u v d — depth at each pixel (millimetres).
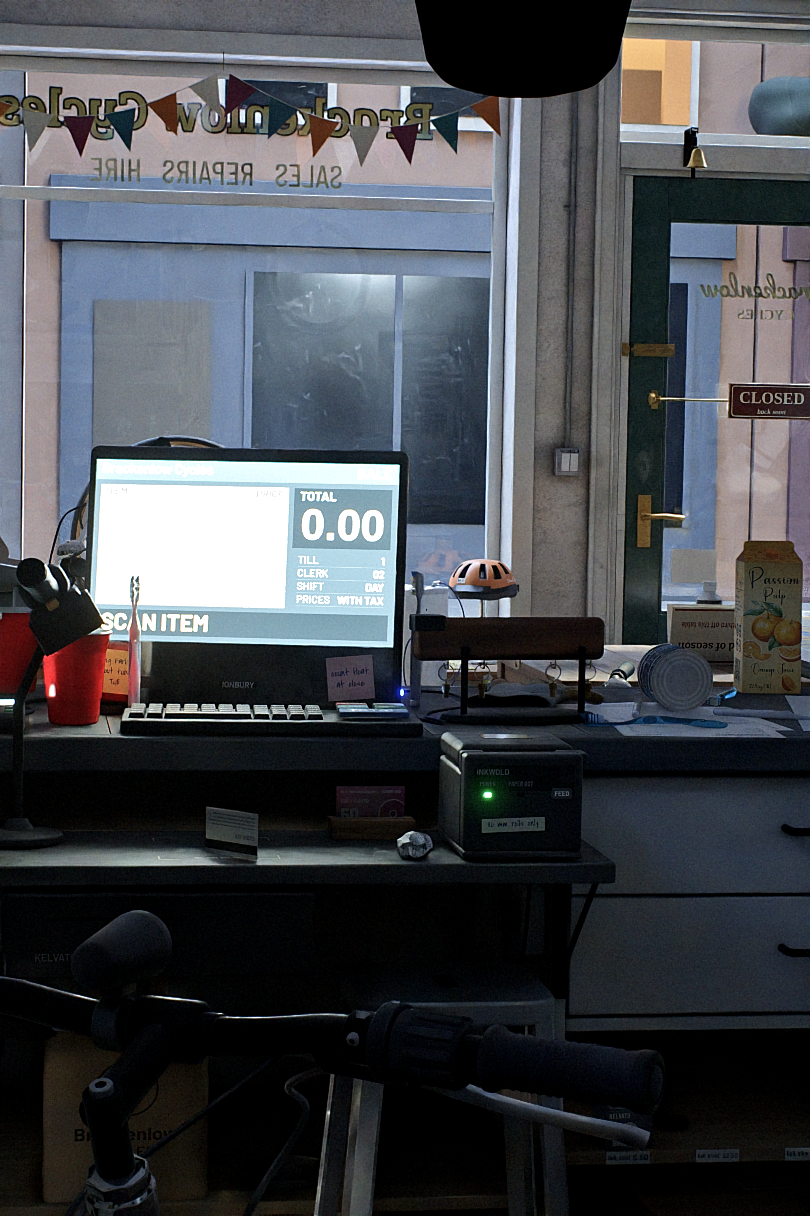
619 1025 3303
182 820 3281
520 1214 3265
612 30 4601
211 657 3402
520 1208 3264
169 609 3413
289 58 8064
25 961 2919
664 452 8312
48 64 8119
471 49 4554
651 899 3293
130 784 3611
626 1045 3907
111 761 3158
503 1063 1386
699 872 3300
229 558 3415
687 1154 3336
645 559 8322
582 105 8191
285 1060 3854
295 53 8036
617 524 8301
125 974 1488
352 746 3199
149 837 3137
